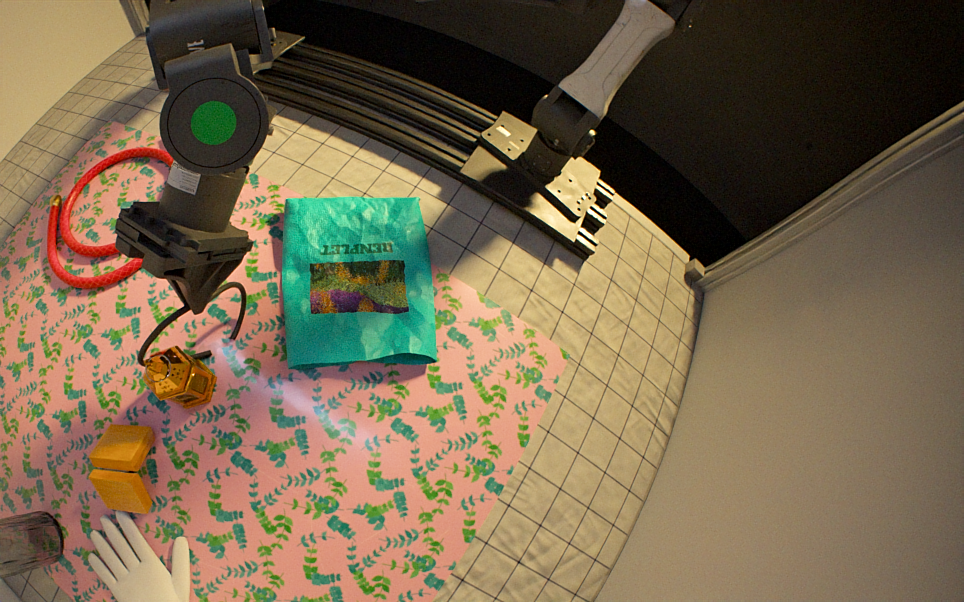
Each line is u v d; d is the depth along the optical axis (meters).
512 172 0.470
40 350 0.469
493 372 0.458
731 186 1.129
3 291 0.487
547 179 0.452
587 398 0.455
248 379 0.459
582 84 0.295
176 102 0.143
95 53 0.551
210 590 0.419
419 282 0.474
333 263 0.472
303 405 0.454
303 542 0.429
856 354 0.126
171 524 0.432
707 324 0.448
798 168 0.634
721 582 0.234
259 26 0.168
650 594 0.325
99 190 0.512
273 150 0.518
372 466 0.442
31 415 0.454
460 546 0.426
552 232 0.481
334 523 0.432
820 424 0.173
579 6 0.084
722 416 0.349
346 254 0.471
